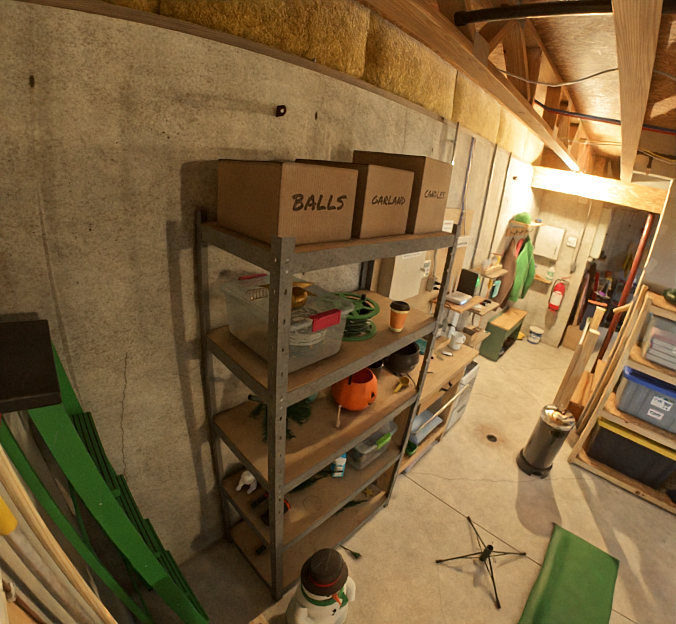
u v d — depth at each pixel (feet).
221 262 3.732
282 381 2.826
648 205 8.894
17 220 2.163
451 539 5.782
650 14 1.388
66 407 2.609
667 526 5.653
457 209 7.445
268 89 3.366
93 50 2.113
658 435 6.108
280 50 3.311
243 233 2.890
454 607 4.531
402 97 5.247
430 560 5.361
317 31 3.600
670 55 3.219
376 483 7.036
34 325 2.190
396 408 4.908
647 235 9.302
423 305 7.736
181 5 2.537
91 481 1.906
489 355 12.876
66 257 2.539
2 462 1.155
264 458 3.745
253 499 4.573
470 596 4.702
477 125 7.352
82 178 2.432
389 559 5.362
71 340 2.768
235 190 2.857
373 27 4.258
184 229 3.282
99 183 2.548
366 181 3.033
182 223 3.244
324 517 4.478
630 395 6.745
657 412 6.314
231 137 3.287
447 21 2.378
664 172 6.352
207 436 4.400
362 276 5.670
